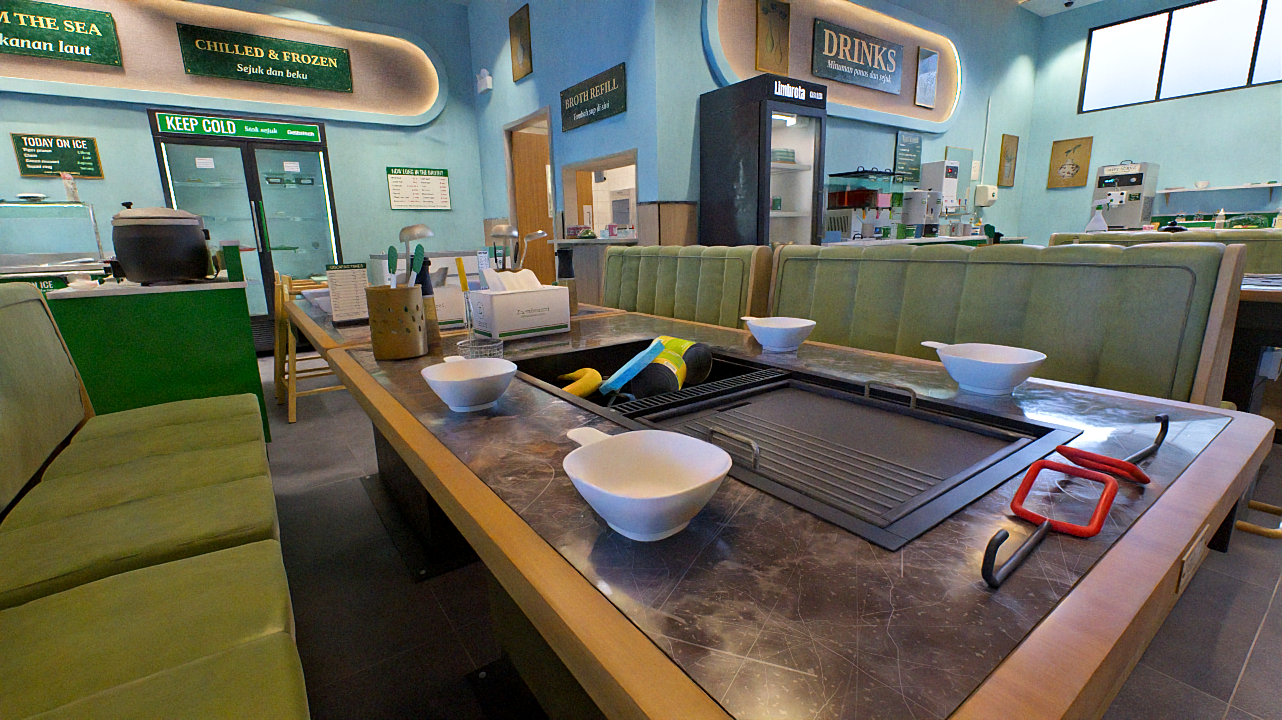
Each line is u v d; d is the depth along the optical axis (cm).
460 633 138.8
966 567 36.1
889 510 46.6
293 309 188.9
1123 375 131.6
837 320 194.1
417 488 171.2
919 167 563.0
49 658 73.5
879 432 64.5
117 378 215.0
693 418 71.1
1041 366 144.9
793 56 436.1
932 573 35.6
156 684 69.6
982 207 661.1
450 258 566.9
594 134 433.9
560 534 41.4
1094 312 136.2
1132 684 118.2
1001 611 31.9
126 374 216.3
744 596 33.8
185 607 83.9
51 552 99.6
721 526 41.9
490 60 570.2
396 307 101.6
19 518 114.5
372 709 116.9
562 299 127.5
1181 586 37.8
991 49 615.4
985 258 155.8
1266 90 541.0
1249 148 555.3
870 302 183.7
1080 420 62.5
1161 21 597.6
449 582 159.6
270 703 66.3
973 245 523.0
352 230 567.8
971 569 35.9
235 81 495.0
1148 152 616.0
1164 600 35.5
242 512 113.9
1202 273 120.7
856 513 44.5
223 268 250.1
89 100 444.2
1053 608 32.2
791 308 209.7
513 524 42.9
